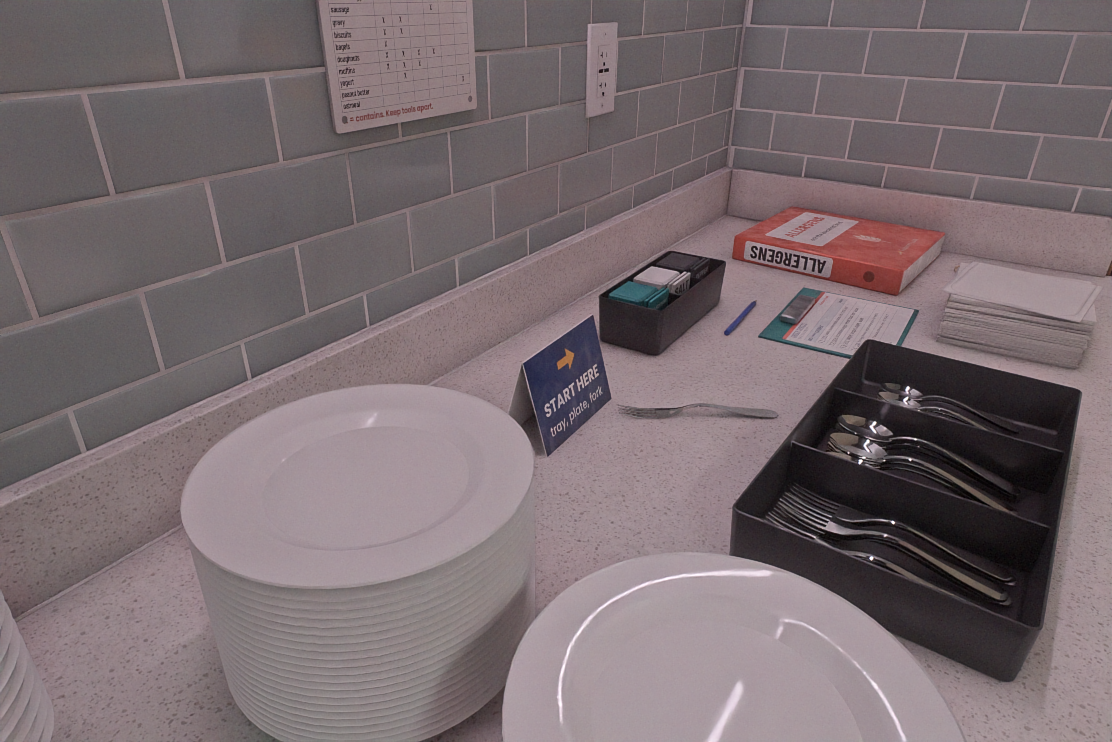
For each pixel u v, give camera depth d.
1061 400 0.824
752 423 0.856
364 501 0.487
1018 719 0.518
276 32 0.655
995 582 0.629
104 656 0.558
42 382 0.575
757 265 1.337
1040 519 0.701
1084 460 0.797
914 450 0.768
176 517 0.681
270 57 0.657
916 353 0.894
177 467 0.667
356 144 0.760
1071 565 0.654
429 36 0.796
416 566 0.419
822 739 0.378
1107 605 0.613
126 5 0.553
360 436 0.557
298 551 0.432
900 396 0.867
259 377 0.733
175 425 0.656
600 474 0.764
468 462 0.527
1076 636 0.584
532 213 1.051
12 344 0.551
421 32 0.786
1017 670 0.534
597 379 0.876
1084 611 0.607
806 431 0.770
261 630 0.429
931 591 0.543
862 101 1.408
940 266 1.337
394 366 0.867
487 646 0.485
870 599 0.578
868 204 1.453
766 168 1.558
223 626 0.457
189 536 0.440
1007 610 0.602
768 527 0.606
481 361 0.990
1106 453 0.809
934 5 1.291
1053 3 1.204
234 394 0.705
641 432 0.836
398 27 0.759
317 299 0.772
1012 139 1.301
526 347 1.029
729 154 1.589
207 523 0.452
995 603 0.608
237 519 0.457
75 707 0.520
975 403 0.875
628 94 1.181
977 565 0.634
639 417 0.861
